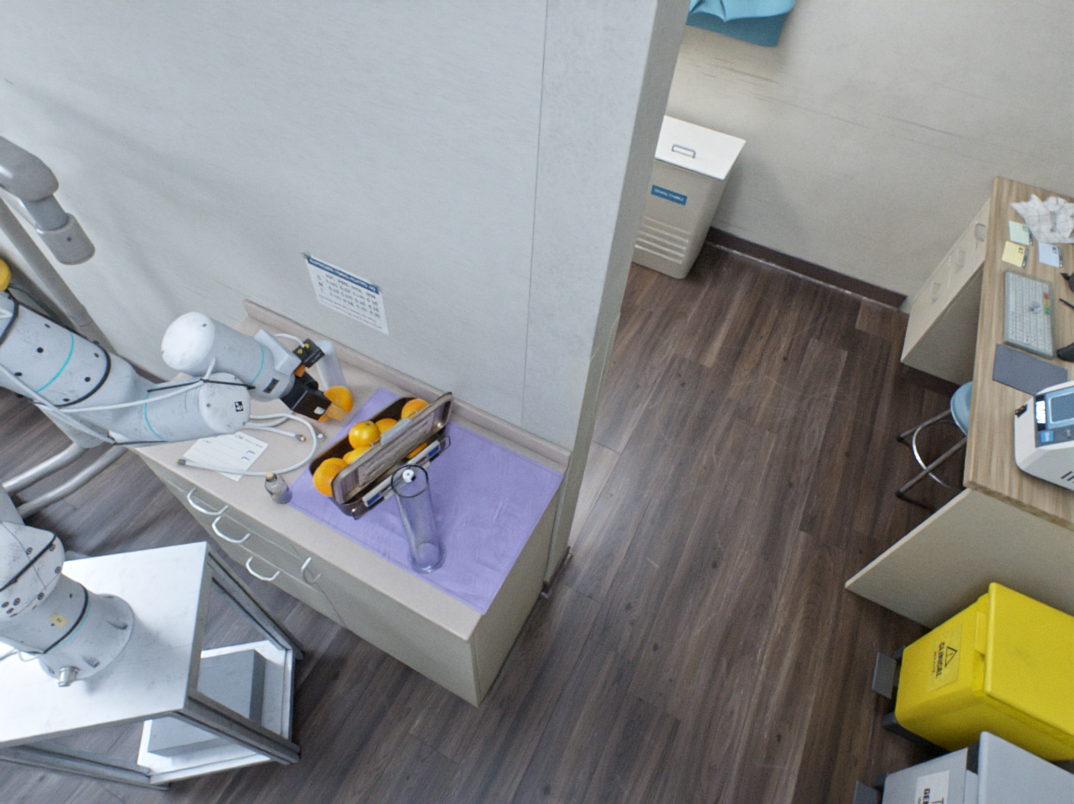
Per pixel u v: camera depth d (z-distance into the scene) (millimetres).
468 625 1158
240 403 981
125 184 1449
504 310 1116
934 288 2696
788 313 2989
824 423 2589
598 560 2157
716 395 2647
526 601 1745
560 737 1814
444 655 1430
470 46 775
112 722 1071
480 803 1703
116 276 1887
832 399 2673
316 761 1740
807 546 2239
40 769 1235
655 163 2674
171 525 2140
